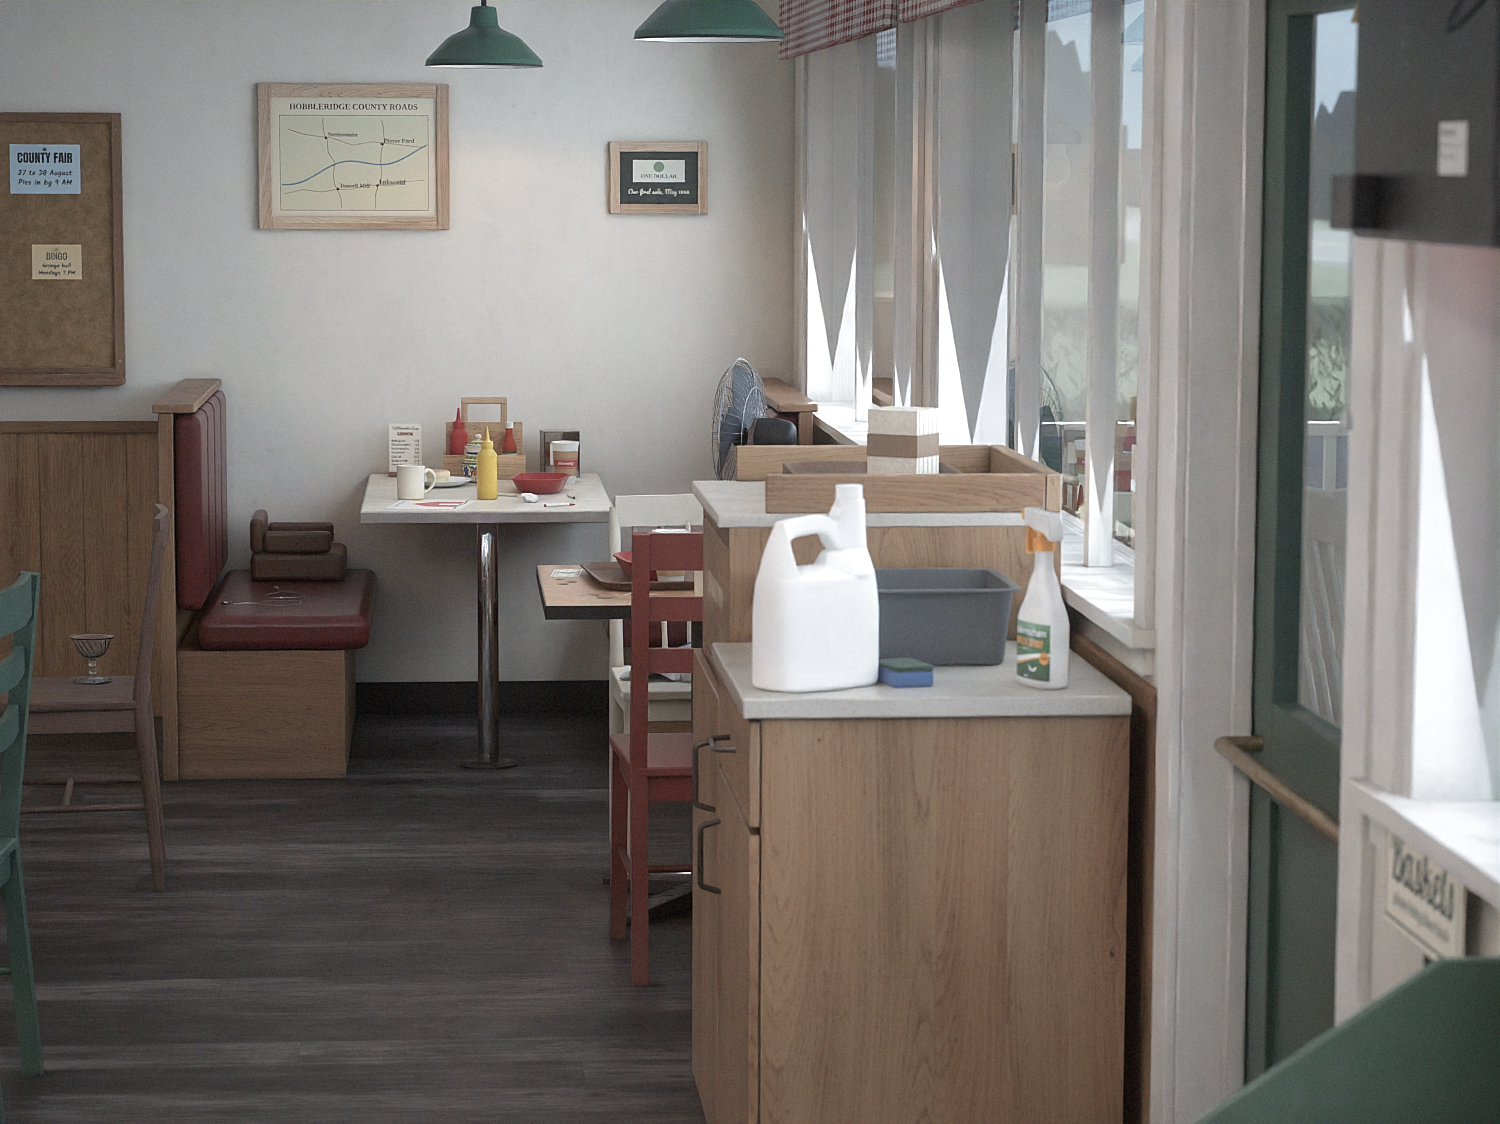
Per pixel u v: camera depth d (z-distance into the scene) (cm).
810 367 1026.9
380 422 1062.8
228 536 1062.9
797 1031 522.5
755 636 523.5
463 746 1013.8
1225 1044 511.3
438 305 1060.2
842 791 518.8
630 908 779.3
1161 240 518.8
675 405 1069.9
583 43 1054.9
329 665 956.7
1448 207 336.6
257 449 1060.6
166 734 953.0
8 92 1042.0
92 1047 667.6
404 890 812.8
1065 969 524.9
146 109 1046.0
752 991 521.4
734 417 896.8
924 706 516.9
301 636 953.1
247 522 1062.9
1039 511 526.4
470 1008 699.5
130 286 1051.7
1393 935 393.4
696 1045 632.8
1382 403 390.8
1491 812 378.0
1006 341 753.4
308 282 1056.1
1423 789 384.5
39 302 1048.5
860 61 939.4
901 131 860.8
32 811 804.2
